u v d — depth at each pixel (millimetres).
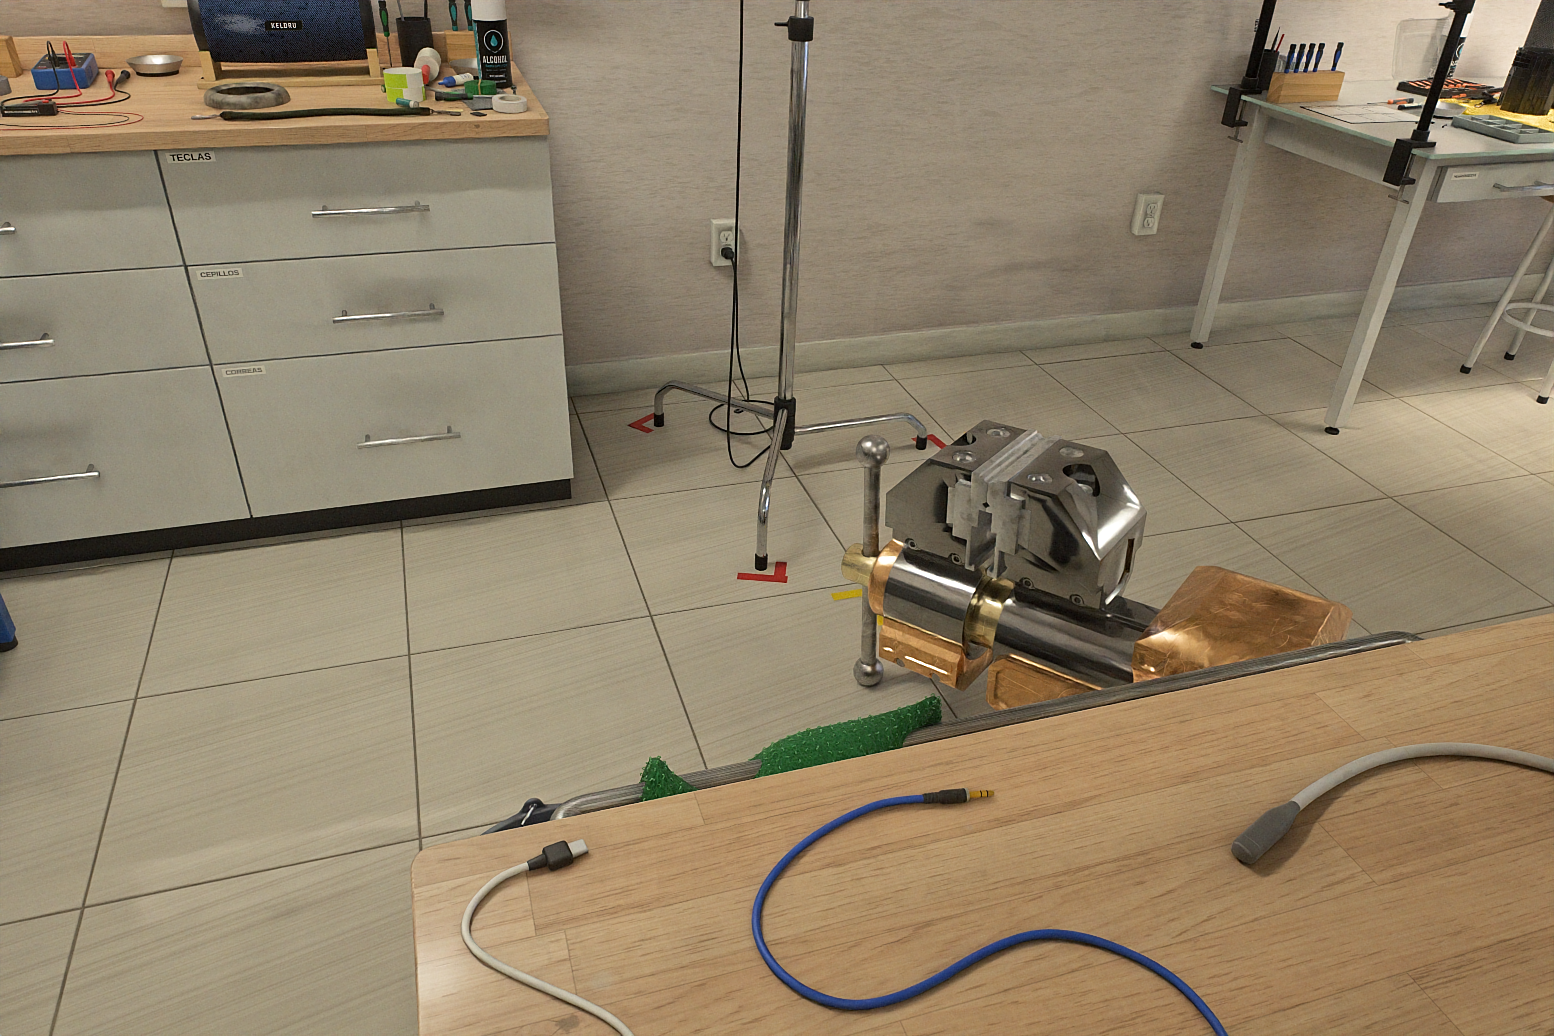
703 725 1877
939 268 3093
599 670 1991
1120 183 3127
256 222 1944
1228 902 514
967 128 2897
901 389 3053
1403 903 516
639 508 2472
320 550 2287
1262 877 527
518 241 2102
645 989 465
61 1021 1381
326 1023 1391
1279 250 3429
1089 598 1540
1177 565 2347
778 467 2653
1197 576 1573
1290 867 533
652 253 2813
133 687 1912
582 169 2649
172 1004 1406
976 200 3016
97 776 1733
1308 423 2956
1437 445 2871
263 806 1691
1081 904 510
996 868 526
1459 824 560
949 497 1591
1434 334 3542
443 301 2119
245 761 1770
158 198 1877
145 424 2069
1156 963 480
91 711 1857
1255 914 508
